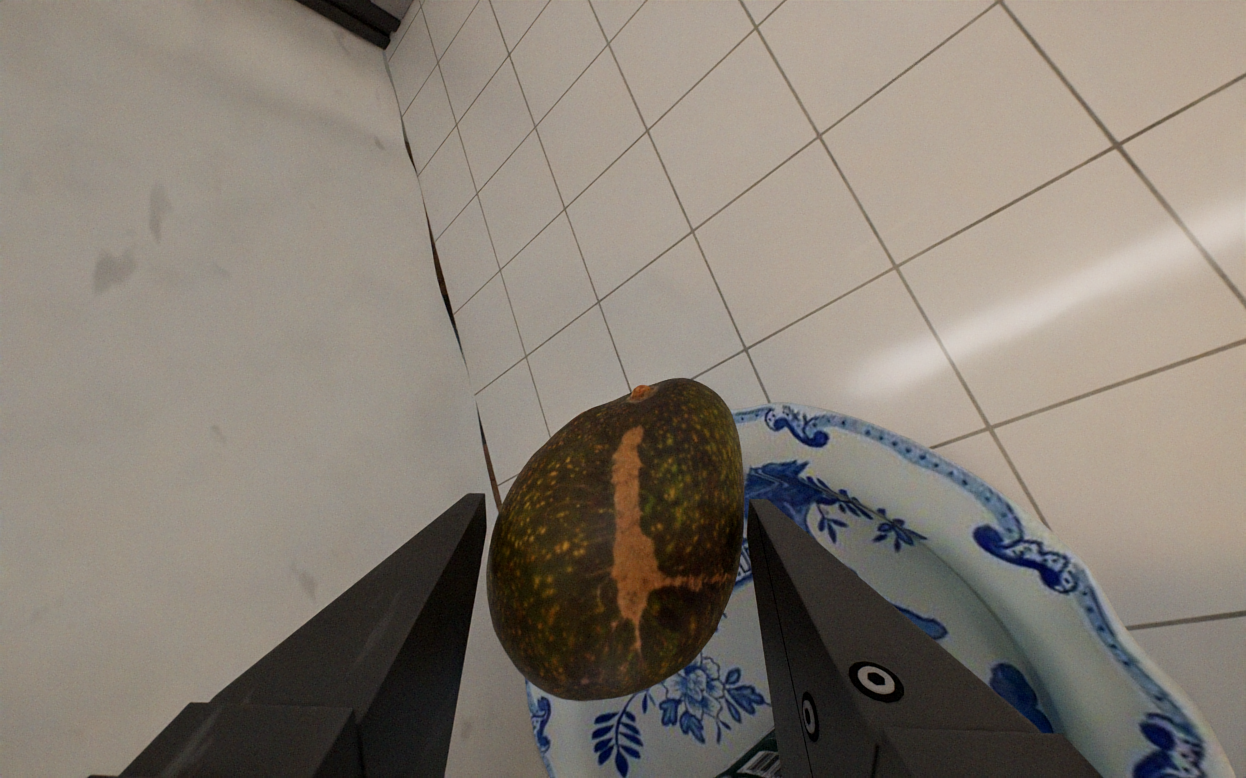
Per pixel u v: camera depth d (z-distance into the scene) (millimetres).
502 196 448
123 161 342
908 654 89
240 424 320
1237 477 180
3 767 207
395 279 470
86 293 294
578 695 133
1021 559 174
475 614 380
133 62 373
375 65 585
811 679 97
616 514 127
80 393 271
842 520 251
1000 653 210
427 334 461
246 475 314
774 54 294
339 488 350
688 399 144
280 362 353
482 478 440
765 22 298
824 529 256
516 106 441
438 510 397
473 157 478
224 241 370
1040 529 169
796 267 281
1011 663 206
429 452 412
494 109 460
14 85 314
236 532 298
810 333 275
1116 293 201
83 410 269
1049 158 215
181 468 292
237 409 322
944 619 223
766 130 296
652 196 345
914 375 244
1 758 207
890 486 203
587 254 381
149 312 312
